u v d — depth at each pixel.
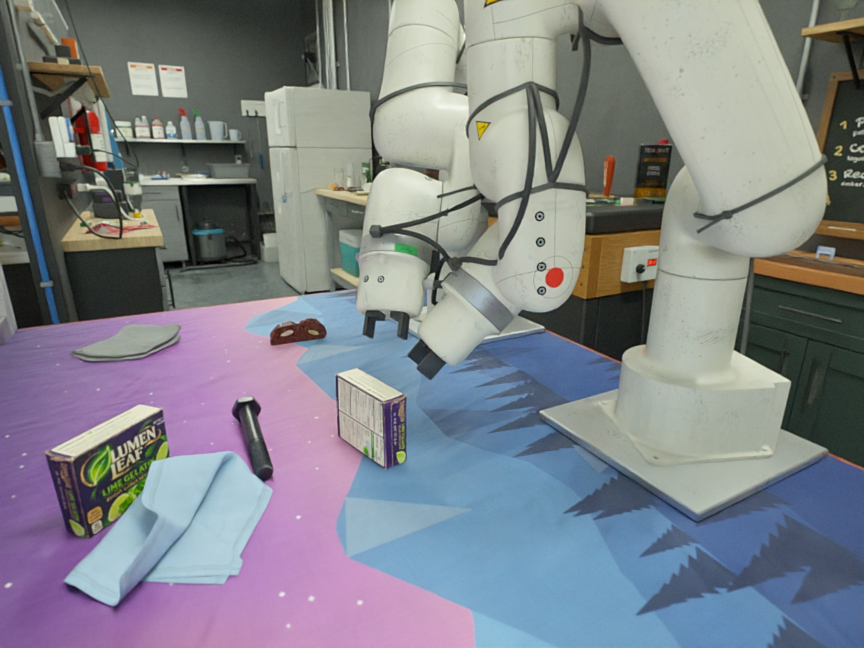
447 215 0.545
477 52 0.444
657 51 0.342
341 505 0.450
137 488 0.444
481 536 0.416
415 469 0.503
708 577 0.378
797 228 0.368
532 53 0.432
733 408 0.489
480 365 0.751
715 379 0.498
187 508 0.422
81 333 0.862
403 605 0.352
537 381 0.700
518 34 0.426
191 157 5.638
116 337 0.823
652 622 0.341
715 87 0.339
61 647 0.319
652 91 0.360
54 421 0.584
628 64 2.179
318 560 0.390
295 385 0.680
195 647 0.320
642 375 0.513
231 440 0.549
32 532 0.415
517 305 0.470
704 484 0.468
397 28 0.568
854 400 1.386
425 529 0.423
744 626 0.339
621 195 2.104
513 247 0.436
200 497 0.434
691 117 0.352
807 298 1.450
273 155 4.589
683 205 0.454
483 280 0.486
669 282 0.496
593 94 2.364
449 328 0.492
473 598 0.358
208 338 0.846
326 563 0.387
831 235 1.560
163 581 0.368
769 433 0.517
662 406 0.502
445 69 0.567
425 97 0.550
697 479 0.475
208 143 5.682
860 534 0.423
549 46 0.440
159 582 0.368
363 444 0.519
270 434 0.562
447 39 0.567
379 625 0.337
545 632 0.333
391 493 0.467
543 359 0.775
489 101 0.443
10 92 1.419
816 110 1.612
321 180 4.308
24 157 1.470
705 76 0.338
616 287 1.590
